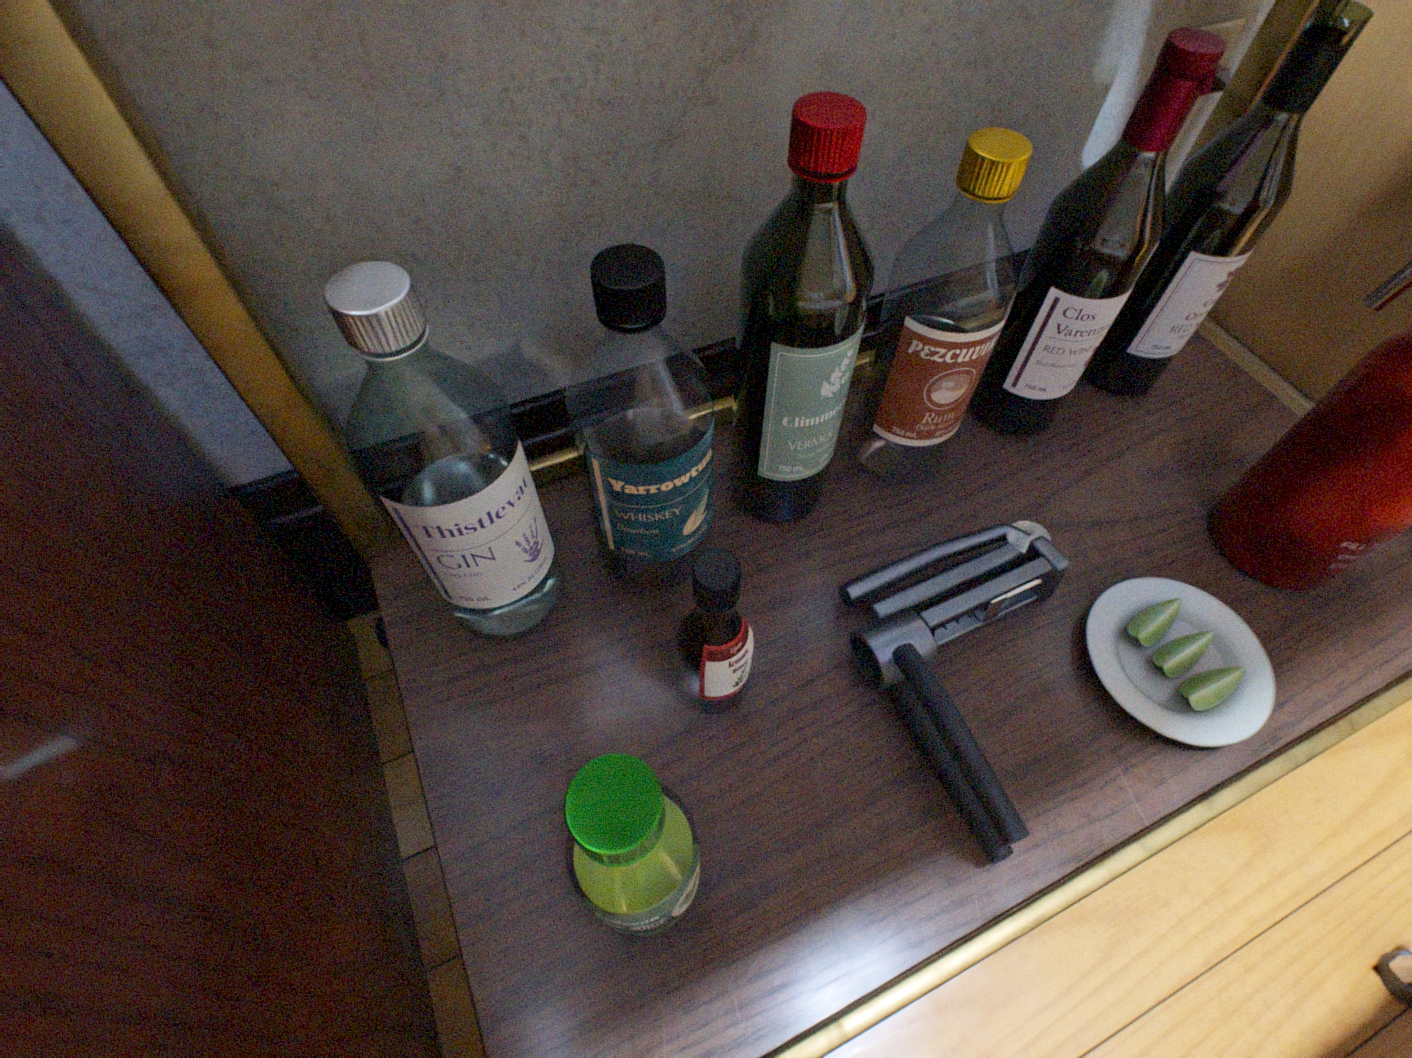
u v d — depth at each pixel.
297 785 0.442
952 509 0.585
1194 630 0.525
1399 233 0.646
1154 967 0.557
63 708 0.269
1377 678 0.514
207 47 0.343
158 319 0.427
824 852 0.439
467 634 0.510
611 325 0.356
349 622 0.695
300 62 0.362
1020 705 0.495
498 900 0.419
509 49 0.398
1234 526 0.551
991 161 0.393
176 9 0.328
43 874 0.233
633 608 0.526
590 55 0.418
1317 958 0.564
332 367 0.500
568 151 0.455
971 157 0.400
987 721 0.488
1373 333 0.691
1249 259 0.771
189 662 0.371
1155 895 0.585
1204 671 0.508
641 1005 0.393
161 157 0.312
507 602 0.464
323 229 0.428
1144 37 0.588
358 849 0.499
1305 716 0.497
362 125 0.395
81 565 0.312
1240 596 0.548
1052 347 0.545
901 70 0.514
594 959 0.404
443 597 0.465
